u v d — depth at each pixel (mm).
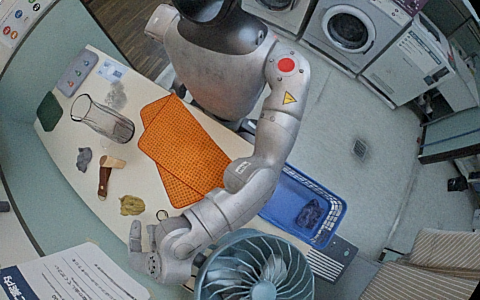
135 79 546
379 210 1268
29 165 367
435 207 1236
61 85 552
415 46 773
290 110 254
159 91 536
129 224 464
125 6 1727
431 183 1289
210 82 319
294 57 246
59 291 169
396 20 715
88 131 516
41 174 396
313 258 677
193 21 207
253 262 378
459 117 856
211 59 276
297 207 469
